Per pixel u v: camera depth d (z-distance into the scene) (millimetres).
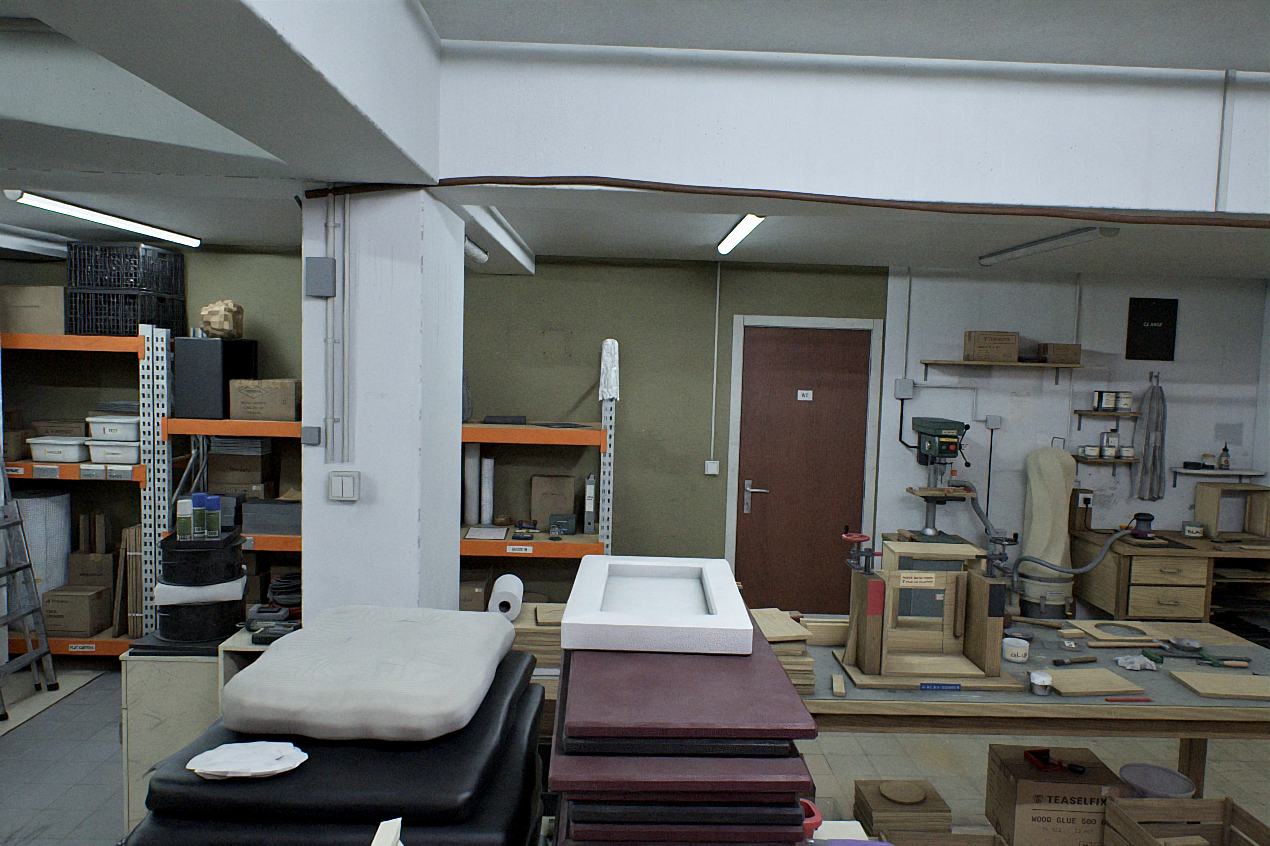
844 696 2684
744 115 2473
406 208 2498
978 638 2892
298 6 1380
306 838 951
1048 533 5105
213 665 2928
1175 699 2742
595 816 856
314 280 2467
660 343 5307
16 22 2364
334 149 2061
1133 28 2209
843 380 5353
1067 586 5104
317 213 2493
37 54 2413
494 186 2476
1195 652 3208
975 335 5149
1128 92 2495
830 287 5306
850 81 2474
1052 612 5108
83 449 4761
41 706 4338
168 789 983
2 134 2427
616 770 856
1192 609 4887
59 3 1210
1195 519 5375
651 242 4518
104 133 2434
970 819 3527
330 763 1037
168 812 995
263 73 1498
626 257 5248
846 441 5383
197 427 4651
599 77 2456
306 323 2515
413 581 2580
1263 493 5255
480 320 5269
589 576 1302
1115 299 5355
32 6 1224
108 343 4606
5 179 2585
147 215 4081
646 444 5351
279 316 5238
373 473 2553
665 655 1085
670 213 3583
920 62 2474
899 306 5326
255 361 5119
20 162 2434
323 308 2513
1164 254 4378
